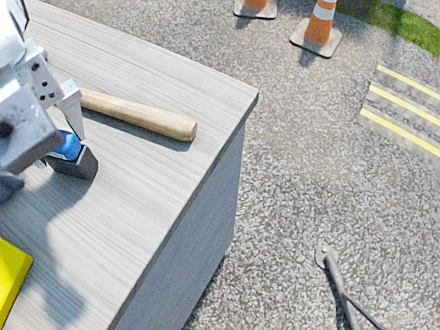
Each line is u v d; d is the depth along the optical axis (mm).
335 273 1174
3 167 161
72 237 346
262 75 1664
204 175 403
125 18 1820
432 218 1358
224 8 1912
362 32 1919
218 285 1167
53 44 490
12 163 164
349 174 1432
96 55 481
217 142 422
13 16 194
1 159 162
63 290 316
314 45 1783
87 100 410
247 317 1119
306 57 1757
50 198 365
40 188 370
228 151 481
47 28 510
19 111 171
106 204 370
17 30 184
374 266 1241
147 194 381
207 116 440
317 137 1511
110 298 319
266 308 1140
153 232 360
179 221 390
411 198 1399
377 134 1550
